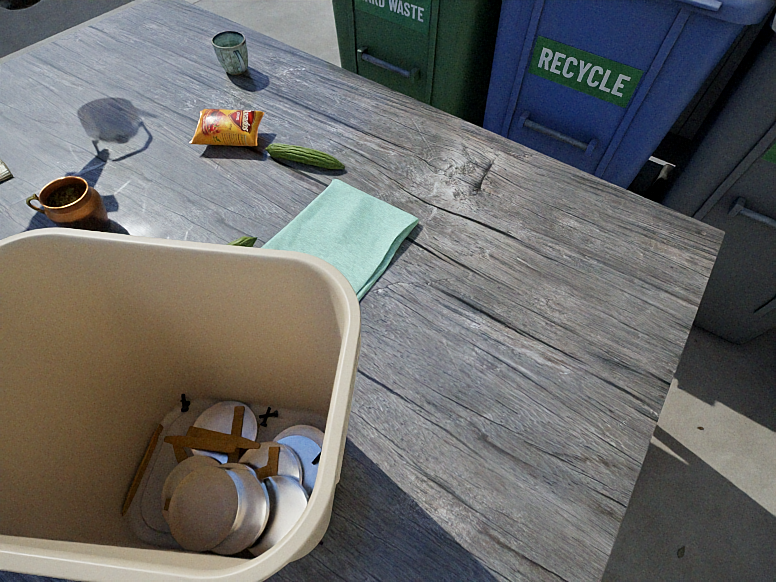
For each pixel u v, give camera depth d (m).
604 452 0.686
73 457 0.524
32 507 0.457
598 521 0.632
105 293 0.484
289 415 0.705
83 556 0.276
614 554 1.238
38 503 0.468
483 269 0.879
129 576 0.268
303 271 0.411
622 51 1.147
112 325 0.528
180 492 0.587
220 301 0.472
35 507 0.461
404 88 1.661
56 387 0.493
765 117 1.067
